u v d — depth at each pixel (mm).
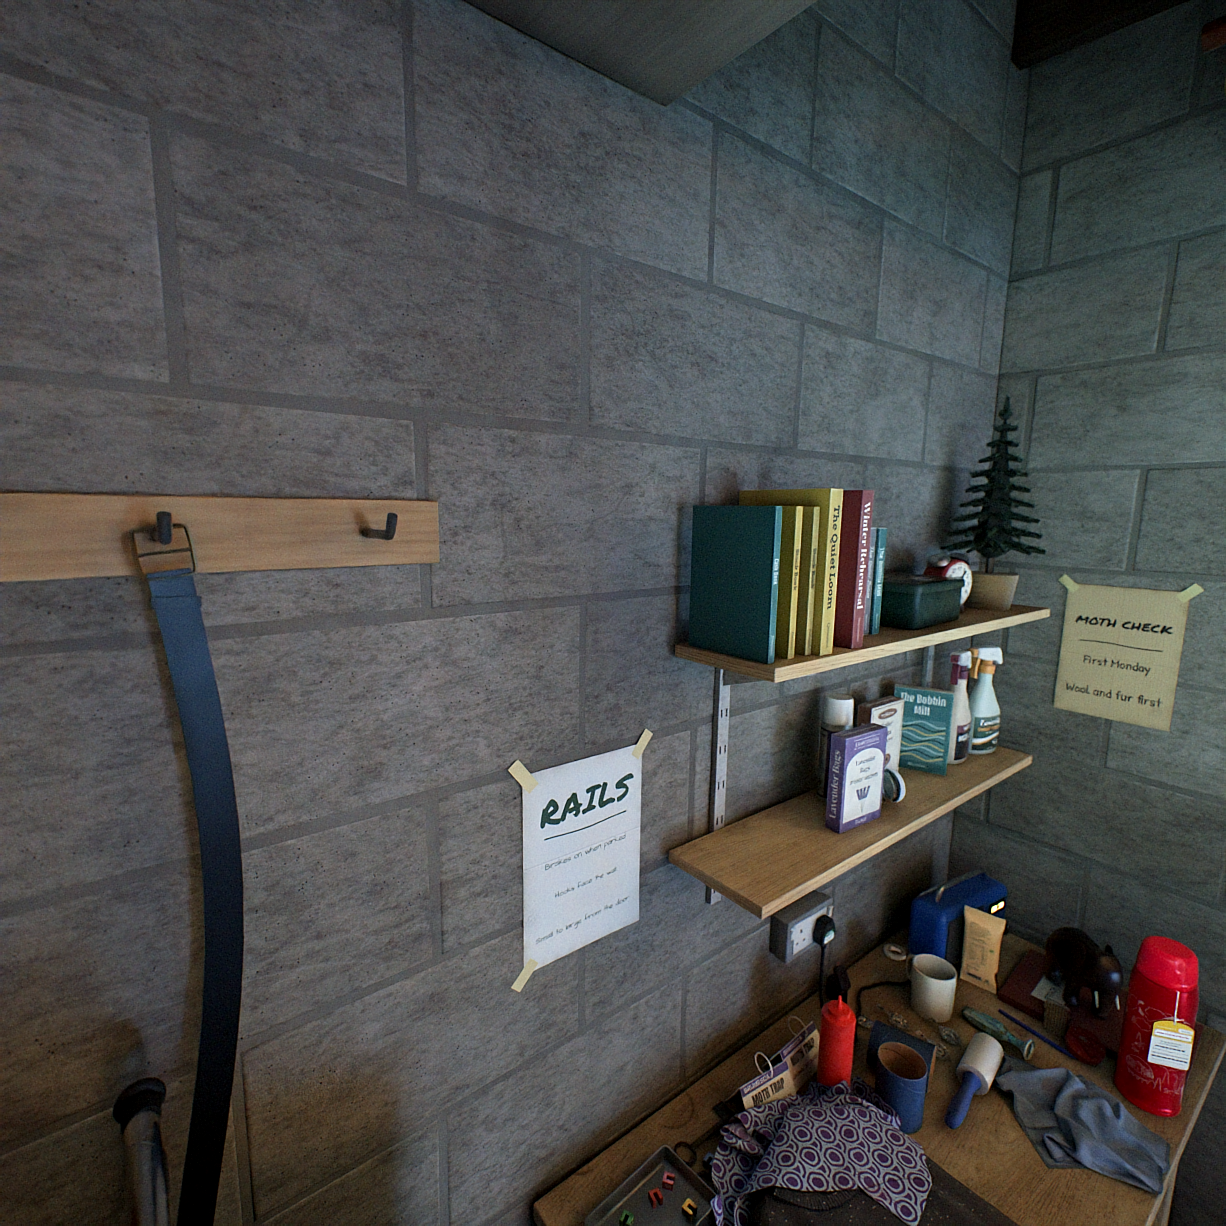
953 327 1394
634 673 957
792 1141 992
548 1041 947
